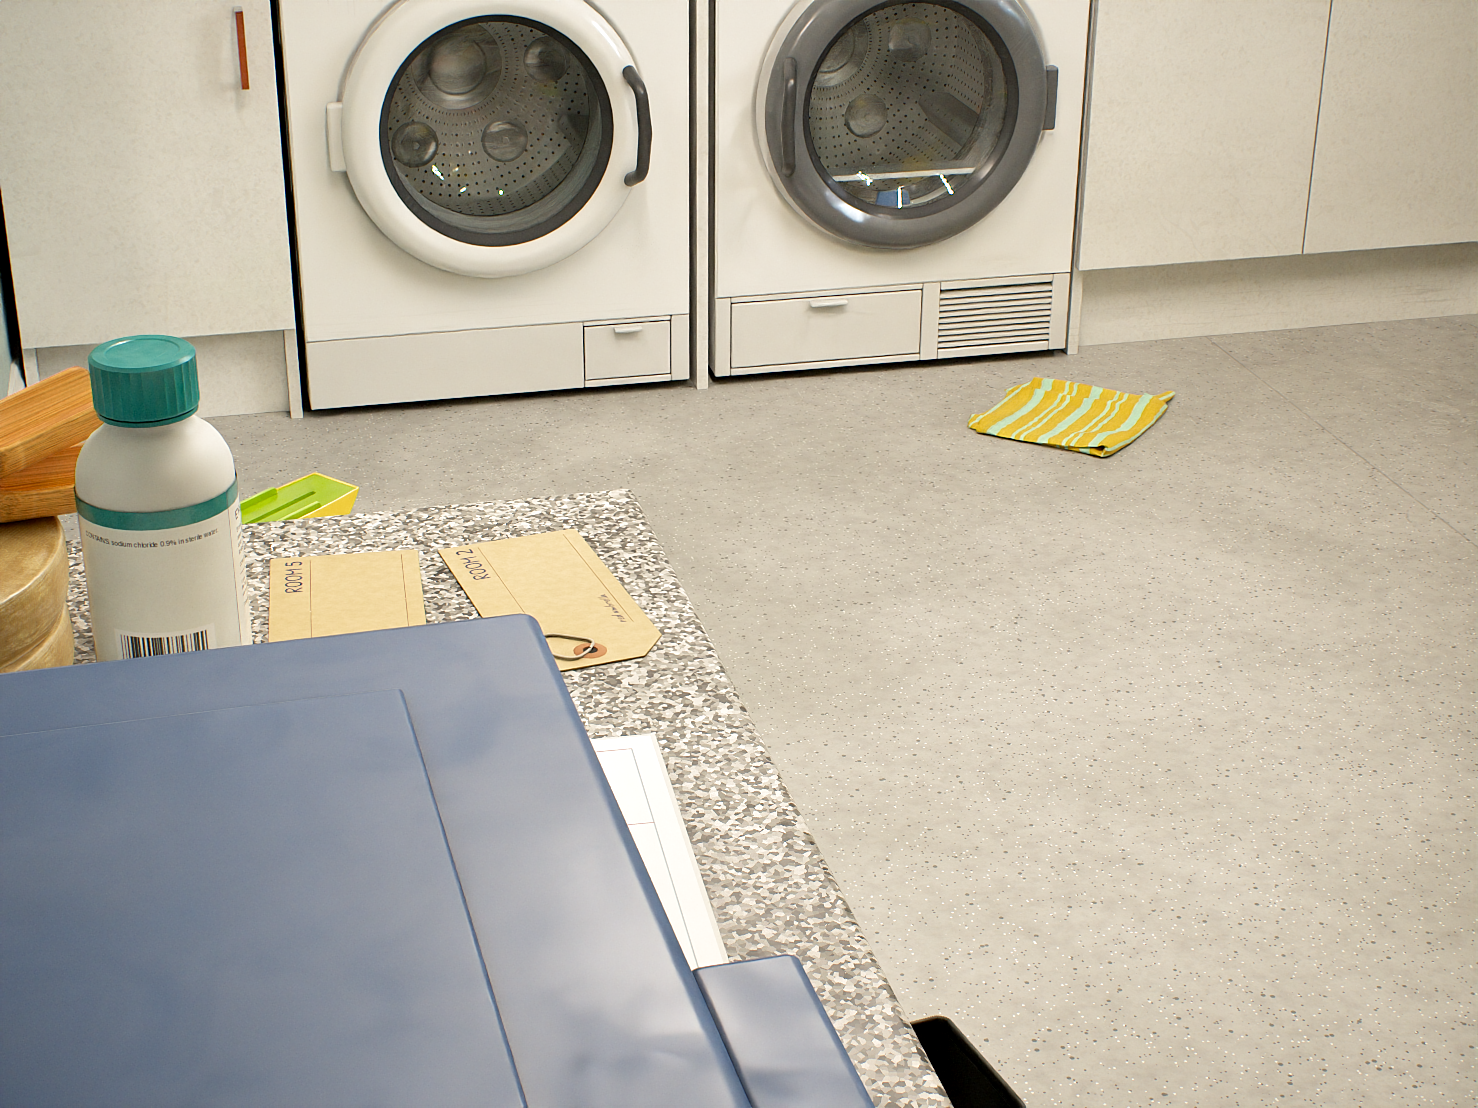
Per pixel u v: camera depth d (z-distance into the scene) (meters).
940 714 2.667
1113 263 3.714
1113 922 2.280
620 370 3.581
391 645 0.464
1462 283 3.958
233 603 0.764
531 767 0.420
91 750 0.420
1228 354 3.793
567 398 3.589
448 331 3.488
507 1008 0.353
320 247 3.382
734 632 2.855
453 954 0.362
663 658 0.857
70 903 0.374
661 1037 0.347
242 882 0.380
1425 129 3.753
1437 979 2.196
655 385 3.644
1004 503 3.226
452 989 0.353
